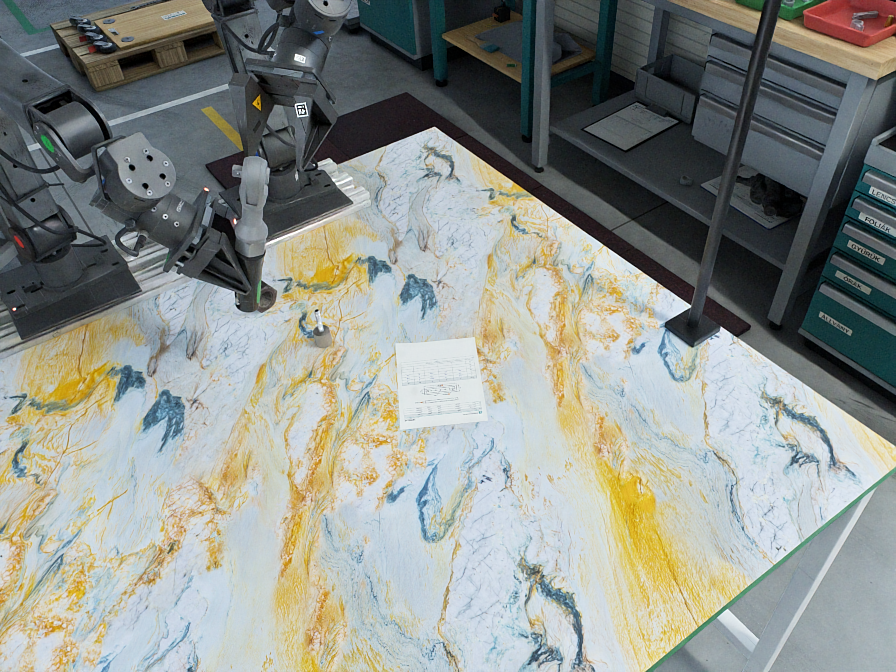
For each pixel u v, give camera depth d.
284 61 0.956
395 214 1.444
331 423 1.086
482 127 3.336
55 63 3.980
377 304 1.263
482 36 3.400
